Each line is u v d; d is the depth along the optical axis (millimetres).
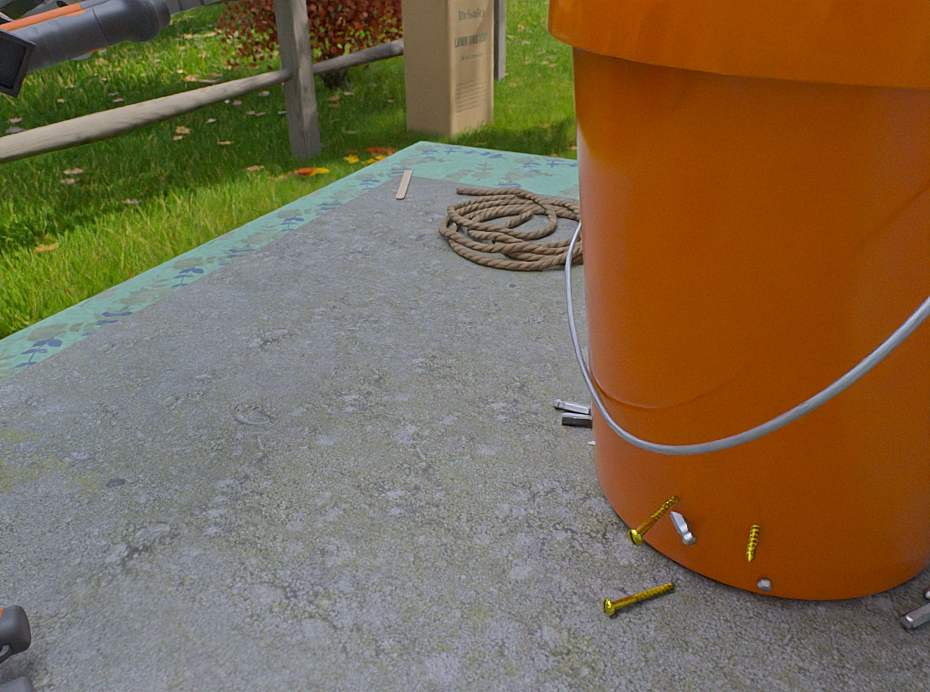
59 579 381
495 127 4216
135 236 2667
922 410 291
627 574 381
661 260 303
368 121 4421
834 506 323
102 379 547
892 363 279
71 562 391
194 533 409
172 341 596
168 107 3025
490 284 684
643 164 291
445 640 347
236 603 367
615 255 329
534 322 619
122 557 394
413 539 404
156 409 513
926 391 286
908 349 275
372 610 362
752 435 269
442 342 591
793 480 319
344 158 3765
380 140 4050
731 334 296
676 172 280
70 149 4056
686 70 259
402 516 419
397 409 511
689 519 360
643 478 372
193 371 556
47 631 353
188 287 684
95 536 408
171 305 652
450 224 819
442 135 4109
